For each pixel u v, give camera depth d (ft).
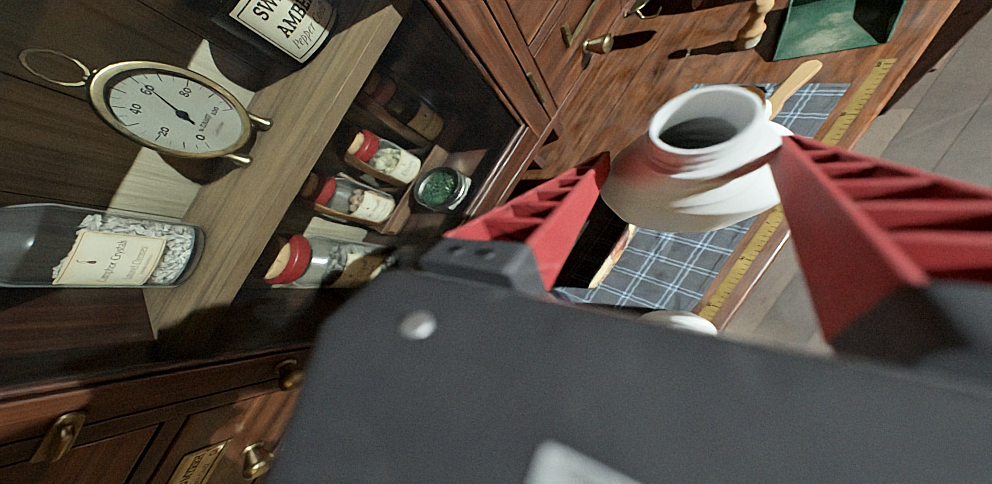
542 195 0.320
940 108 3.048
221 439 0.789
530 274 0.218
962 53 3.077
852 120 1.248
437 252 0.237
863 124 1.228
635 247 1.537
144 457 0.656
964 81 3.015
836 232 0.169
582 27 1.015
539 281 0.236
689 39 1.701
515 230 0.269
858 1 1.345
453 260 0.220
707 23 1.674
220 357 0.681
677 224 0.539
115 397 0.553
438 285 0.186
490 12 0.738
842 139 1.248
